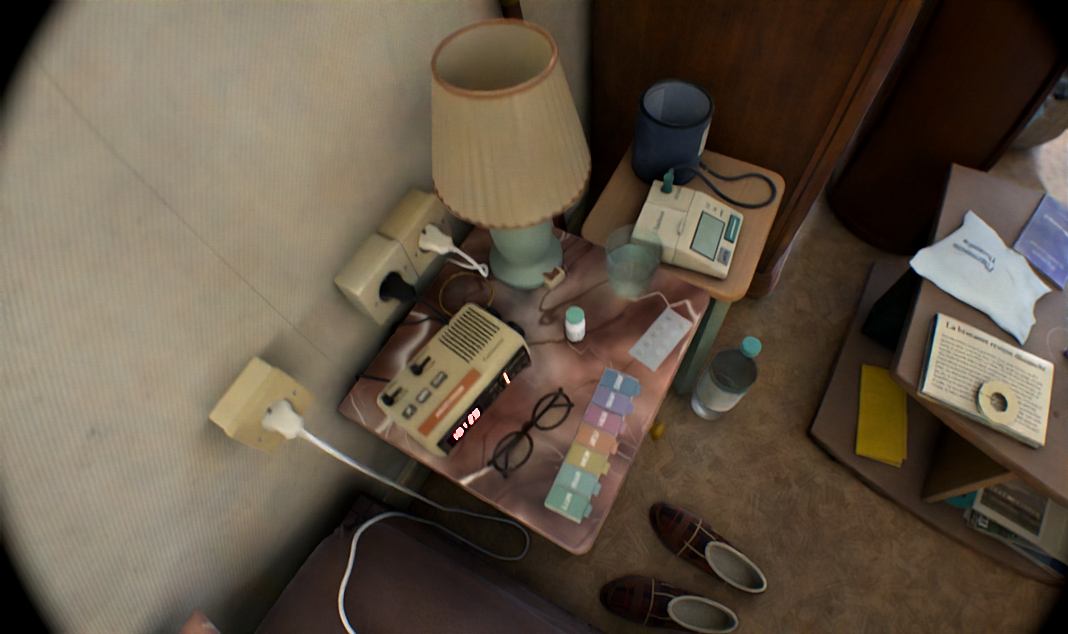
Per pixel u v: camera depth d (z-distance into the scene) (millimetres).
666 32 809
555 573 1000
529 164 484
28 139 259
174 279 402
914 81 977
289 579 774
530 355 678
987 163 965
